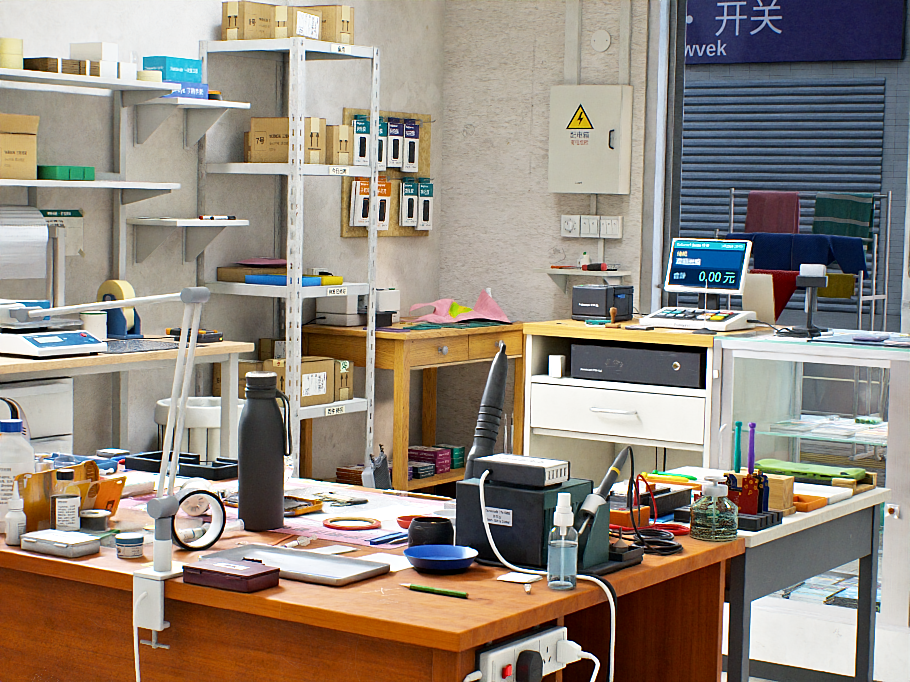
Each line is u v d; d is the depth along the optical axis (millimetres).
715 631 2914
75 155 5957
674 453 5611
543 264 7444
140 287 6245
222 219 6254
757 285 5363
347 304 6870
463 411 7701
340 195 7133
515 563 2681
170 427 2508
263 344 6702
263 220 6759
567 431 5245
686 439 5015
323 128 6351
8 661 2763
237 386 5839
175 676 2574
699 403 4987
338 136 6425
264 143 6350
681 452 5597
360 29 7173
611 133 7126
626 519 2953
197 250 6379
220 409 6106
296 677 2451
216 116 6297
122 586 2562
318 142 6333
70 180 5578
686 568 2757
